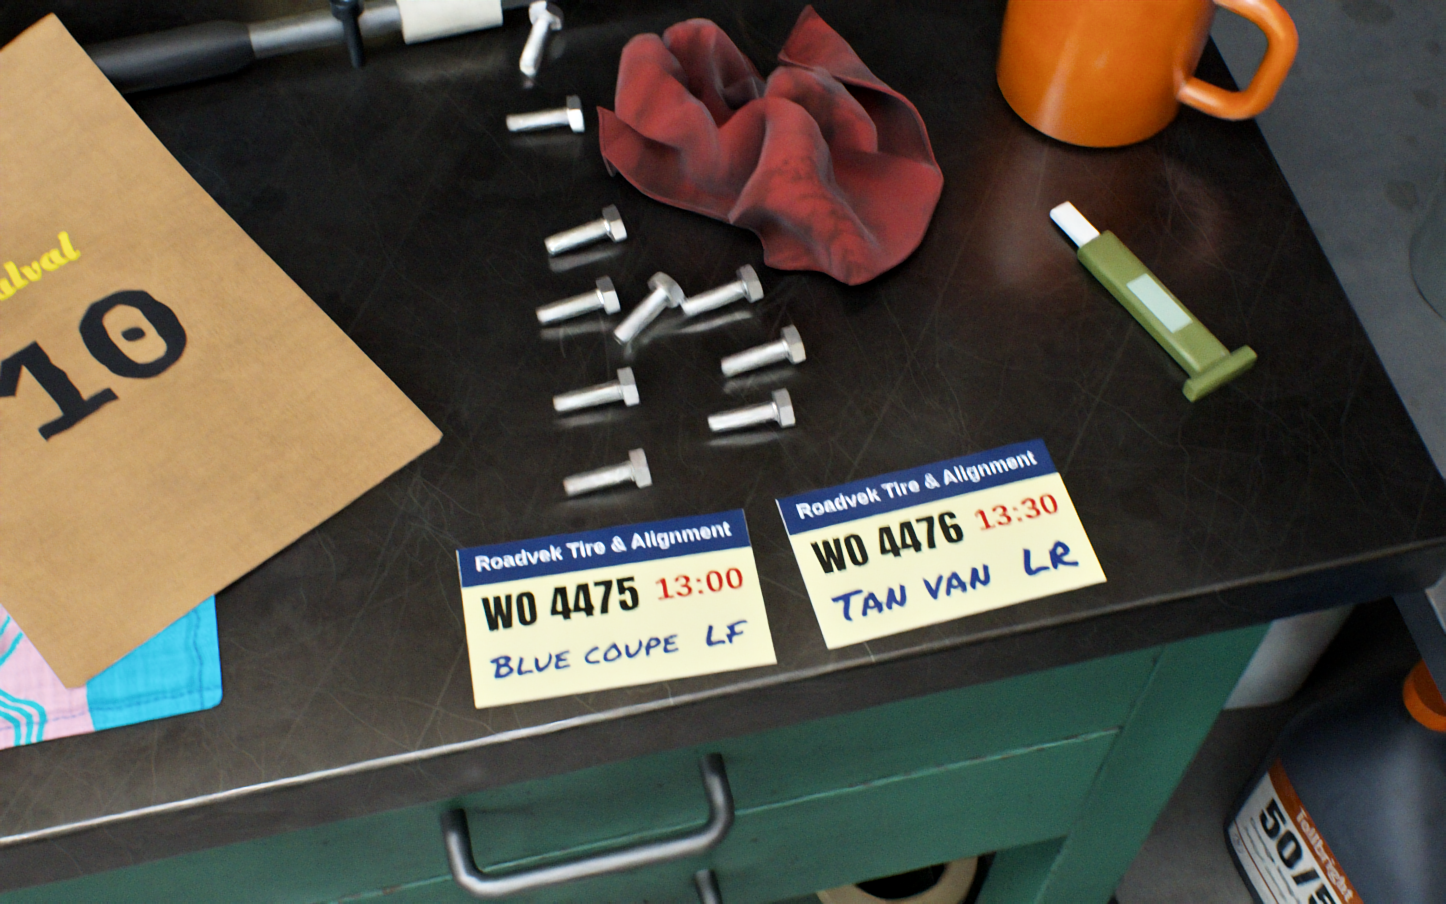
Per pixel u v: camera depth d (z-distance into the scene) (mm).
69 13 791
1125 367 704
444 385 693
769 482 673
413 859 749
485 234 732
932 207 735
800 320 712
